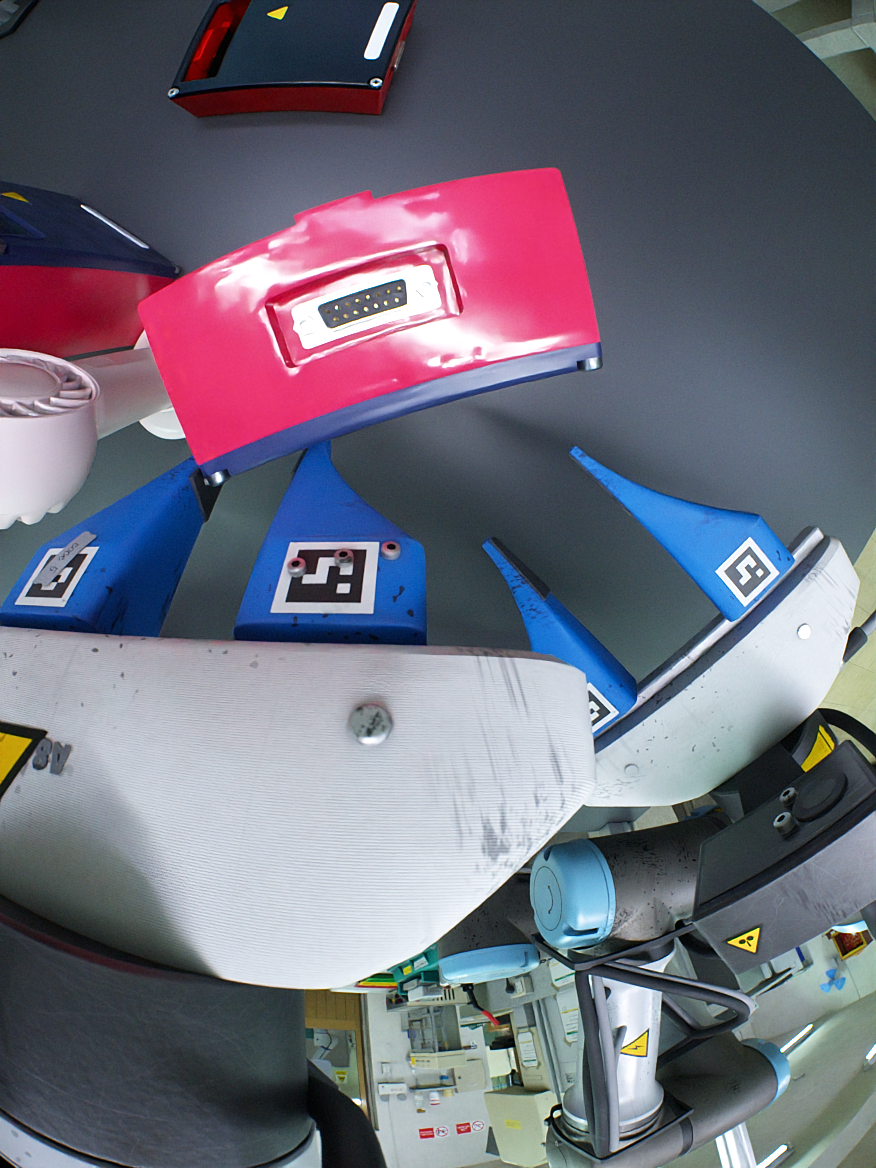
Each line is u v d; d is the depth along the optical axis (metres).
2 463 0.076
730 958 0.080
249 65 0.100
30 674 0.051
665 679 0.163
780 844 0.088
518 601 0.174
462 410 0.262
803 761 0.127
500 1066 5.024
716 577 0.141
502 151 0.177
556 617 0.169
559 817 0.053
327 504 0.096
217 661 0.059
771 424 0.287
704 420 0.281
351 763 0.051
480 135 0.170
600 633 0.373
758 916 0.078
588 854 0.193
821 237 0.201
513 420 0.269
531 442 0.278
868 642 1.823
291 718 0.054
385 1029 2.678
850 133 0.134
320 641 0.075
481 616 0.346
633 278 0.225
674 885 0.179
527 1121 0.818
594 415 0.272
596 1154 0.081
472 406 0.261
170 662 0.057
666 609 0.370
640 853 0.193
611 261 0.219
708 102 0.148
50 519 0.249
